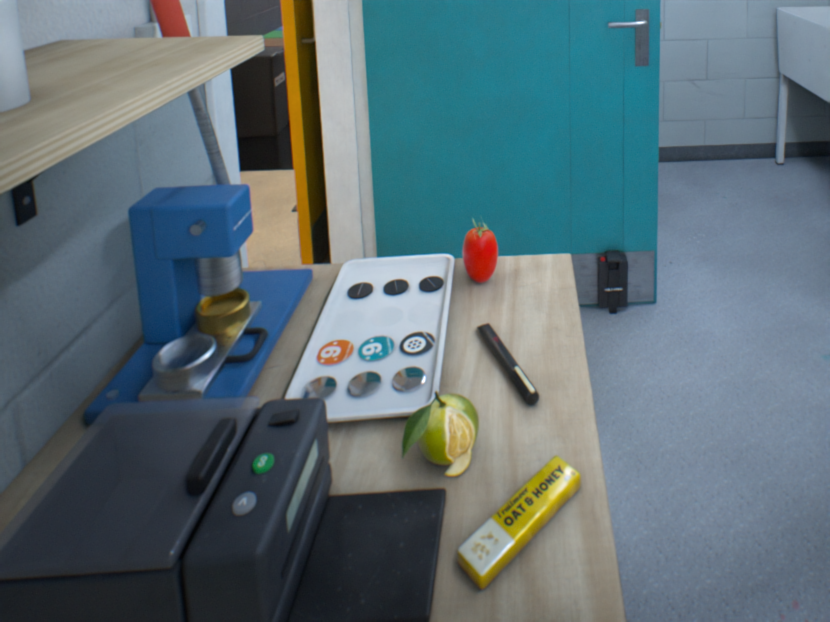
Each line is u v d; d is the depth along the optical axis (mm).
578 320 828
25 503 580
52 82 508
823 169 3283
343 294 885
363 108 2064
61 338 677
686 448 1598
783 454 1576
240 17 4105
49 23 669
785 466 1542
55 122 410
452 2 1979
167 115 887
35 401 639
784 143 3325
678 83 3345
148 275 750
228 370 721
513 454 625
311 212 2329
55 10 678
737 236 2626
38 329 645
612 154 2085
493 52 2010
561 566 518
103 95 470
